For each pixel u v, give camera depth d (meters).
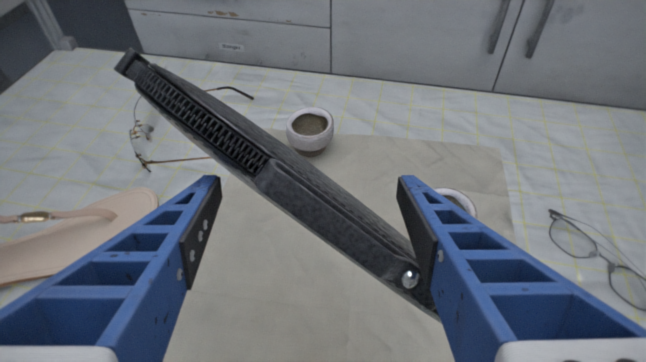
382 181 0.470
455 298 0.077
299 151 0.486
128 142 0.526
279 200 0.098
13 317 0.063
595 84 0.771
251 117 0.555
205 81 0.613
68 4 1.448
